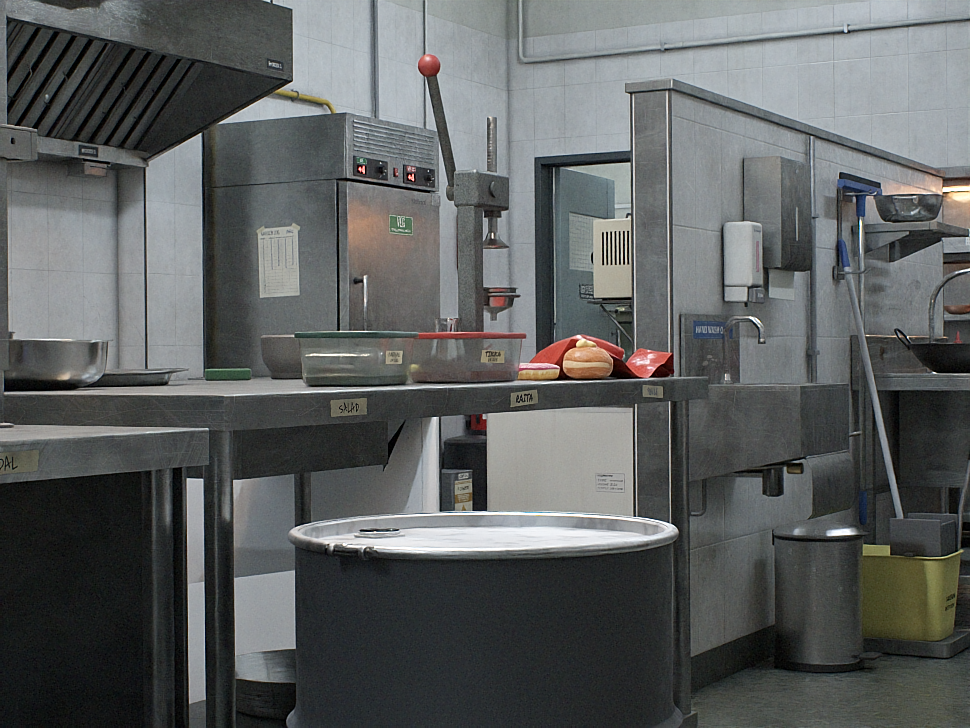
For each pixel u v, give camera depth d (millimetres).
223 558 2221
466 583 1907
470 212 3578
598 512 5323
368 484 4897
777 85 9451
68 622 2239
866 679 5066
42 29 6209
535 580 1914
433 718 1914
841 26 9273
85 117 6784
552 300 10278
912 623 5504
